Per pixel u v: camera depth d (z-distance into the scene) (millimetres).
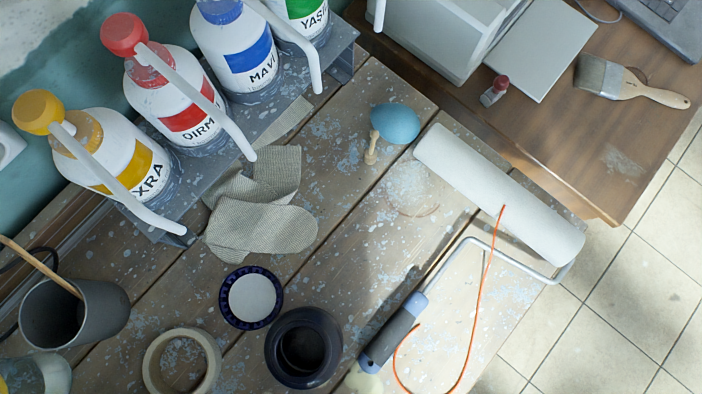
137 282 605
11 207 520
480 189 593
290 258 618
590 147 807
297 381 476
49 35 412
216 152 519
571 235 573
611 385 1404
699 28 852
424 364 586
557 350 1429
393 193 644
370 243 625
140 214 306
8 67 399
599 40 864
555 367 1415
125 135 394
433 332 597
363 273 615
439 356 589
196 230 625
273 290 603
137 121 569
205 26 414
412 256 622
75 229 589
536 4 845
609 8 884
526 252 626
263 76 489
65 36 427
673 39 844
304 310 519
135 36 333
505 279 616
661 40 855
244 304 598
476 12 654
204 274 610
